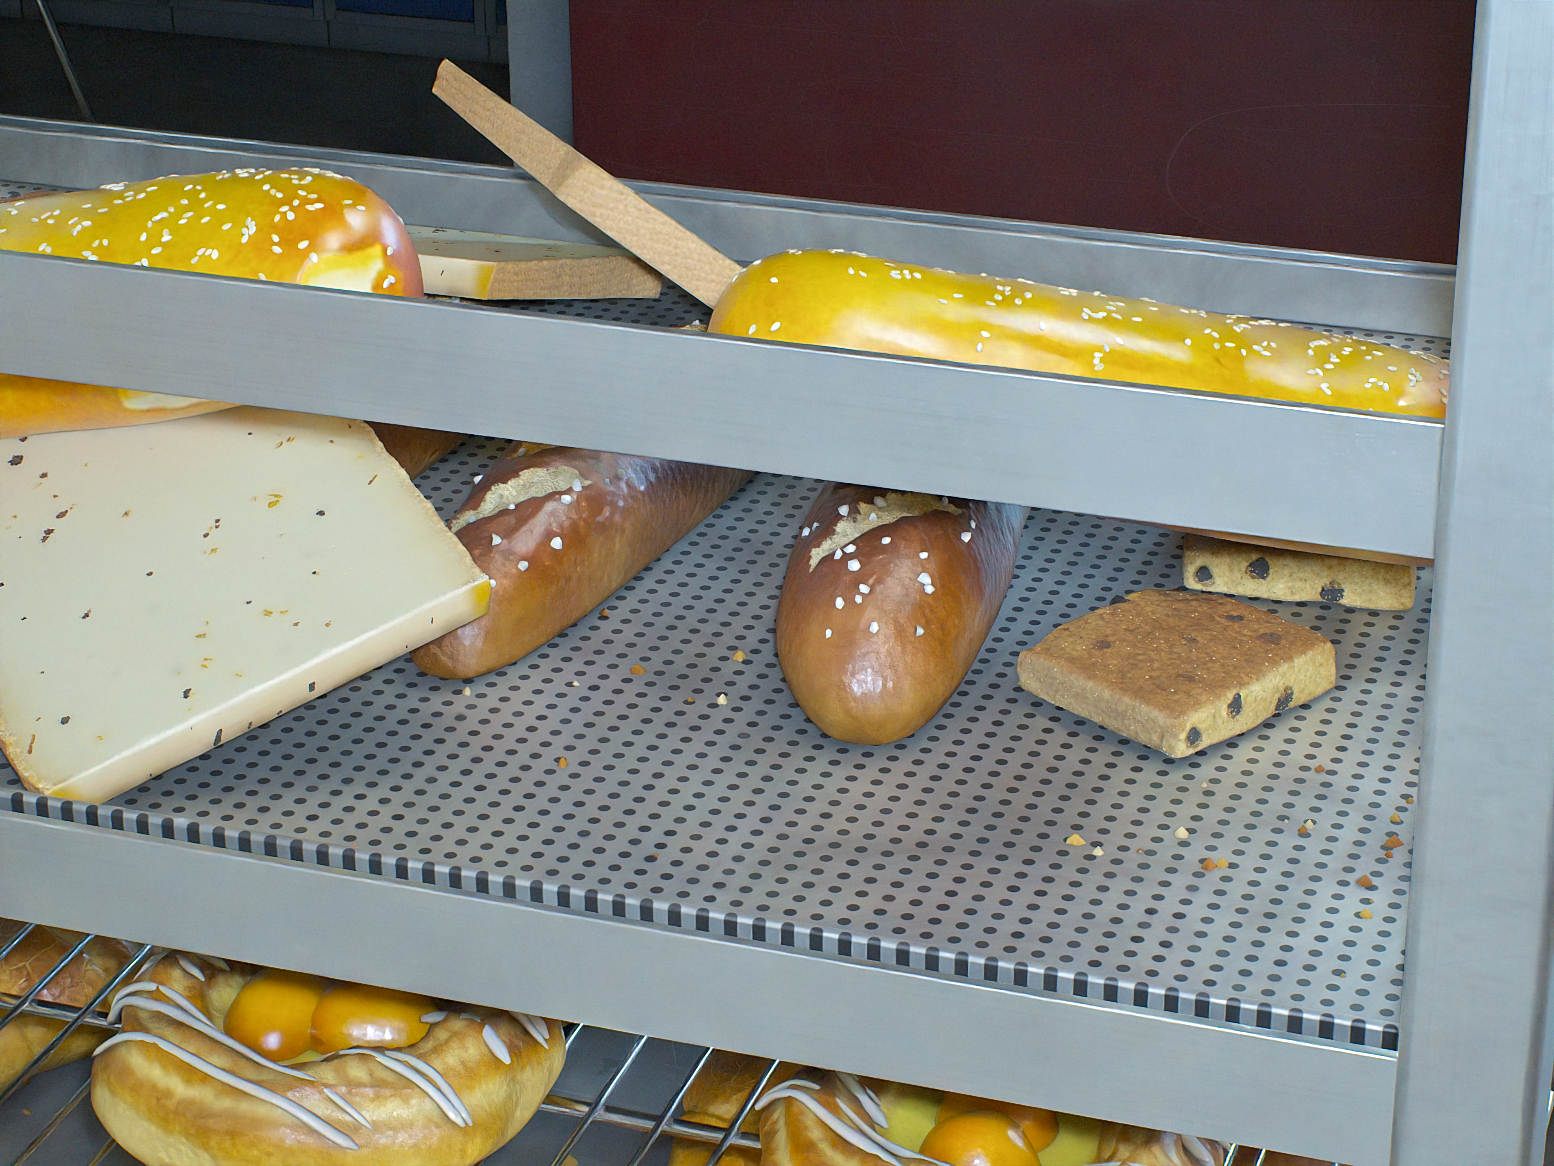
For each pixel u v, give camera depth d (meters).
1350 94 2.113
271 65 5.991
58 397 0.831
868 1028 0.680
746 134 2.221
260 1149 0.835
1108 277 1.042
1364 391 0.818
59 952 1.116
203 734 0.774
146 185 0.849
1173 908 0.730
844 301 0.804
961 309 0.808
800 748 0.795
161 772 0.775
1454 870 0.599
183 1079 0.849
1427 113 2.106
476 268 0.926
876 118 2.195
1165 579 0.873
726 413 0.635
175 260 0.824
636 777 0.784
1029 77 2.159
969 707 0.812
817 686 0.790
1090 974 0.671
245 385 0.667
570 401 0.645
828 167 2.217
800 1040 0.687
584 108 2.241
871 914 0.729
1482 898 0.599
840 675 0.786
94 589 0.812
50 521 0.834
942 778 0.782
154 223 0.832
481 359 0.647
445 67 1.005
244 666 0.781
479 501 0.849
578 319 0.639
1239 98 2.131
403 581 0.792
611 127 2.242
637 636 0.848
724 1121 1.035
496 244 1.012
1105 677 0.795
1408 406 0.821
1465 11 2.074
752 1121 1.034
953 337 0.803
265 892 0.717
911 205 2.213
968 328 0.805
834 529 0.816
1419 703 0.811
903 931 0.723
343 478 0.824
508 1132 0.863
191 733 0.773
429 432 0.926
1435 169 2.119
